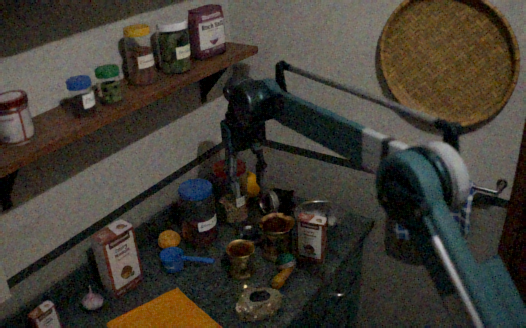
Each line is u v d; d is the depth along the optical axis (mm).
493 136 1402
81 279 1443
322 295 1539
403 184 787
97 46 1327
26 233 1268
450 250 741
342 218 1606
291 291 1421
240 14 1727
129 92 1317
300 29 1621
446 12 1334
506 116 1358
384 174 821
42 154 1063
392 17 1396
